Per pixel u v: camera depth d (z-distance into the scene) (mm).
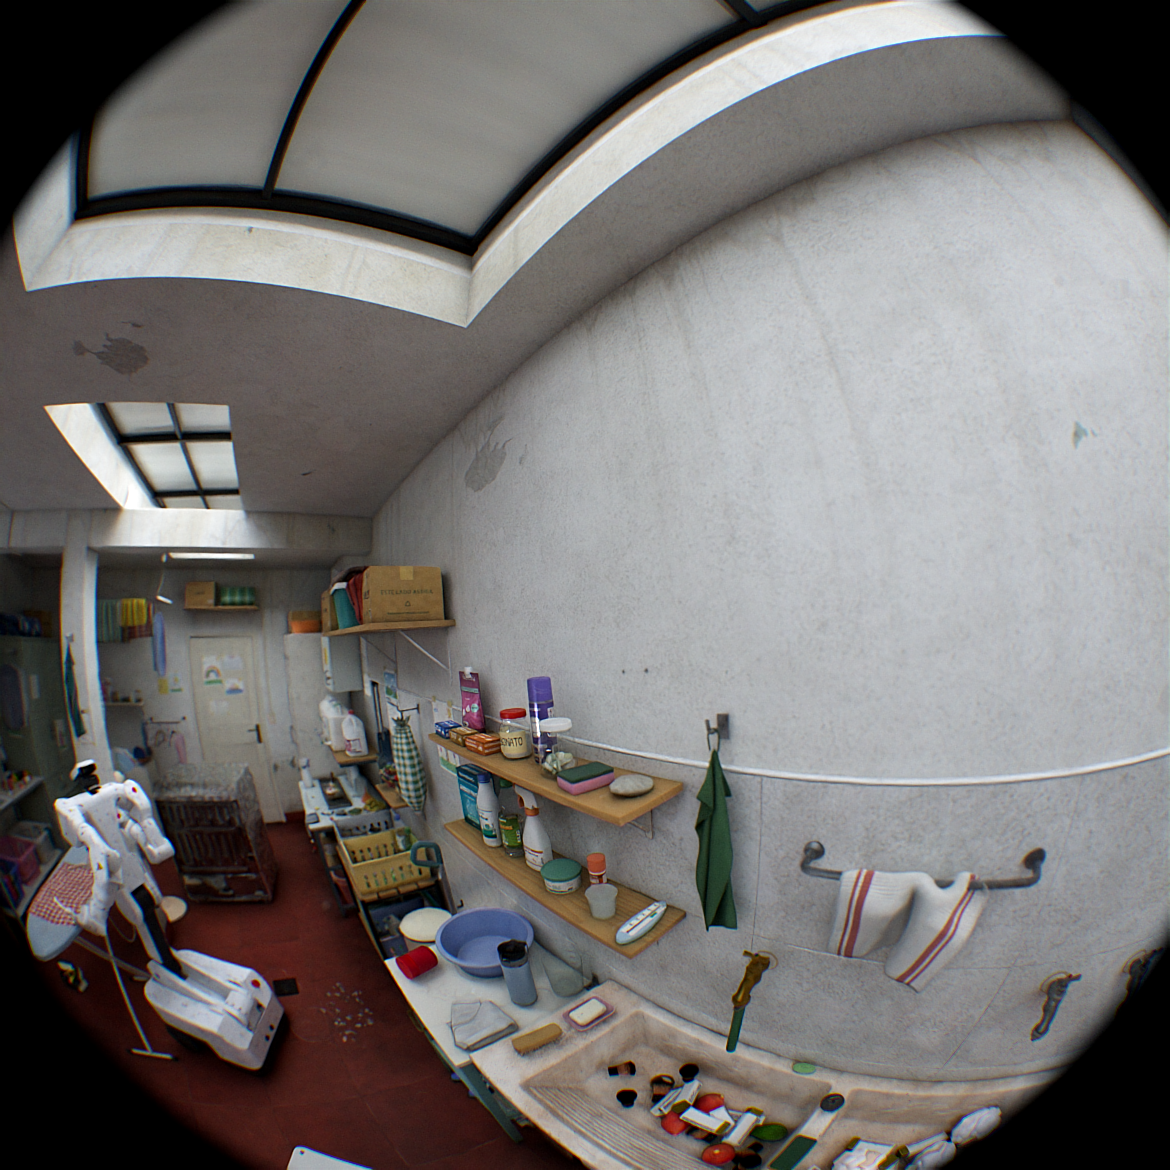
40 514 785
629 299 806
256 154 355
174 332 538
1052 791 243
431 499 1608
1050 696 277
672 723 734
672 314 722
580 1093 451
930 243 335
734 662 645
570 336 959
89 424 732
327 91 283
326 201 605
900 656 449
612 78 424
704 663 688
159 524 1456
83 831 399
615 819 592
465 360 1062
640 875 769
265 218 521
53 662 1388
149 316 439
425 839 1866
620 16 239
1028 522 311
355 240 702
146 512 1392
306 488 1764
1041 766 269
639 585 798
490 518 1228
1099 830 157
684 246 684
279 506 1917
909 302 392
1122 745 167
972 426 359
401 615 1304
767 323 576
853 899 376
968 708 368
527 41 300
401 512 1924
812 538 549
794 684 566
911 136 259
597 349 884
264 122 277
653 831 749
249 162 366
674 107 400
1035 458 294
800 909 498
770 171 459
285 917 1643
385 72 295
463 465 1385
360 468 1675
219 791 1778
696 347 686
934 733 401
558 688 983
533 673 1060
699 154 445
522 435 1107
